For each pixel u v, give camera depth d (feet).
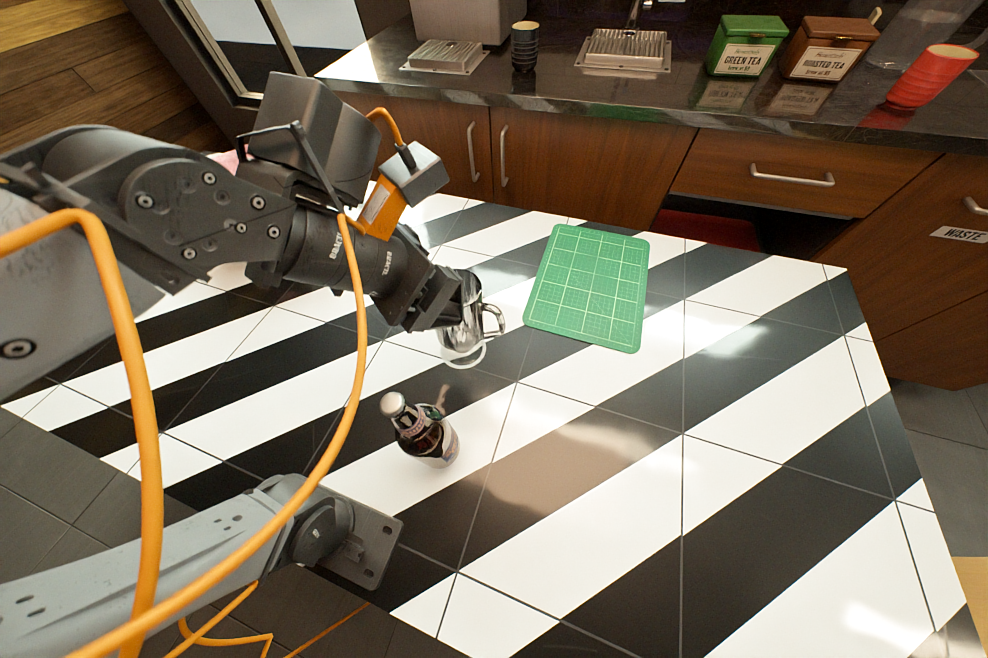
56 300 0.379
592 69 2.570
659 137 2.348
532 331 1.869
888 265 2.591
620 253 2.176
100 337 0.429
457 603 1.207
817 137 2.014
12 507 3.585
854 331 1.774
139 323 2.035
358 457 1.518
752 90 2.238
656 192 2.702
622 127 2.371
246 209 0.527
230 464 1.527
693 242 2.216
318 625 2.915
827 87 2.212
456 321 1.223
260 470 1.505
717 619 1.150
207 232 0.487
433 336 1.880
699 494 1.370
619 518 1.335
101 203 0.392
